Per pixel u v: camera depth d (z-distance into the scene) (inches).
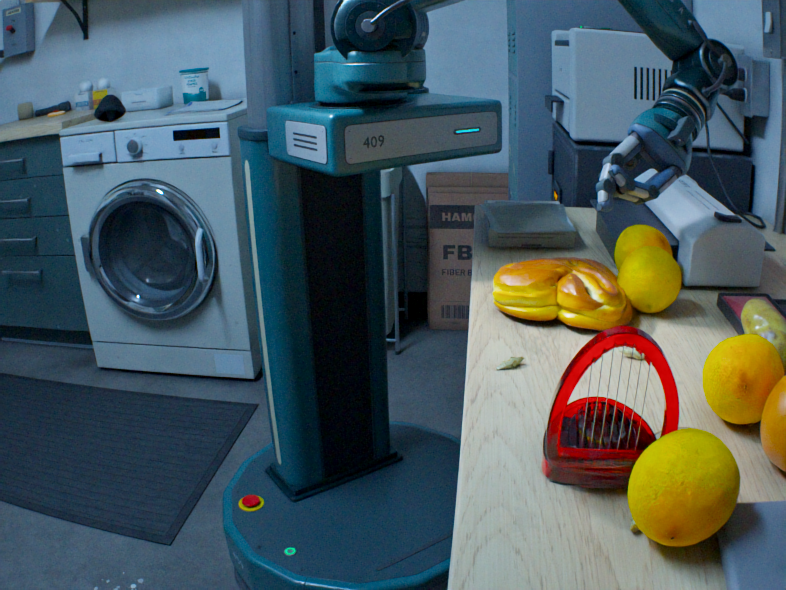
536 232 35.96
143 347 83.83
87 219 78.37
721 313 26.83
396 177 85.29
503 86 87.74
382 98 33.69
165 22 90.51
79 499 59.37
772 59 37.69
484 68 87.24
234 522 44.02
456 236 92.27
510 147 77.24
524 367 23.40
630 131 25.41
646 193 24.50
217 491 62.23
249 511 45.22
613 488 16.55
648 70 42.54
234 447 69.62
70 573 49.27
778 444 15.08
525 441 19.05
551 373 22.87
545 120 60.45
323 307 43.51
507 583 13.65
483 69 87.31
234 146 74.06
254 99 38.28
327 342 44.45
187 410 76.50
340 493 47.22
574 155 45.29
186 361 83.53
